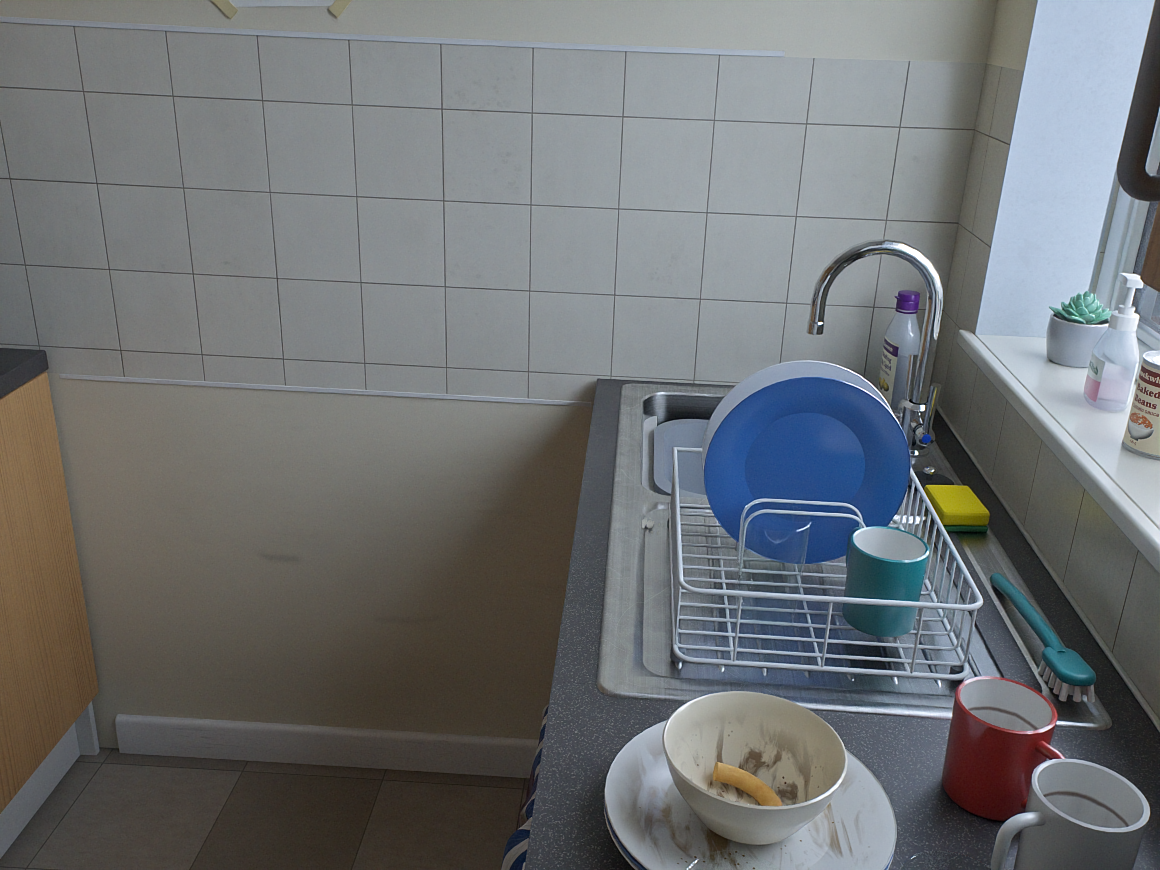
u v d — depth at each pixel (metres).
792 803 0.924
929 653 1.191
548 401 2.025
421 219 1.912
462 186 1.886
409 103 1.839
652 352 1.980
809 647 1.197
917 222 1.864
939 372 1.921
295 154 1.883
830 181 1.846
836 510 1.320
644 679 1.119
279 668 2.293
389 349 2.008
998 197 1.659
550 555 2.153
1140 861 0.913
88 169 1.915
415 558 2.173
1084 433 1.342
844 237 1.881
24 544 2.006
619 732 1.042
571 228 1.903
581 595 1.275
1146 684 1.118
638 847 0.863
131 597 2.247
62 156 1.909
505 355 1.999
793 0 1.744
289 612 2.239
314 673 2.293
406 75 1.822
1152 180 0.418
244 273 1.969
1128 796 0.855
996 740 0.916
